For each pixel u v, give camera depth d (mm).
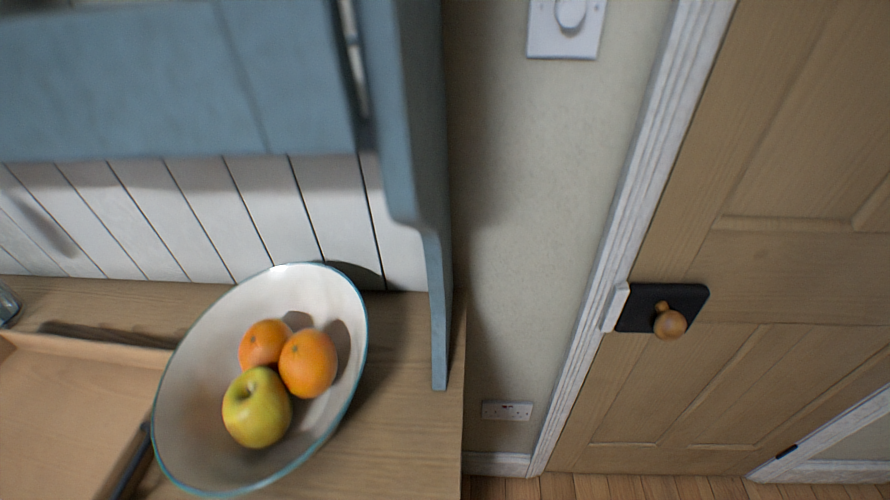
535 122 410
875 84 356
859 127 387
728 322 621
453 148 439
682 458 1055
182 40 131
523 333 677
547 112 401
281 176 436
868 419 795
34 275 621
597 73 369
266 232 500
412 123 183
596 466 1132
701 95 374
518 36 352
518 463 1088
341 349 465
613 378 765
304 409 429
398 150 179
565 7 312
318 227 487
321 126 151
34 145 166
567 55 352
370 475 384
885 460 996
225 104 147
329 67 135
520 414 887
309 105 145
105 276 601
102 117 154
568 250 534
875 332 625
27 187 475
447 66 376
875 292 544
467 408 903
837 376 731
